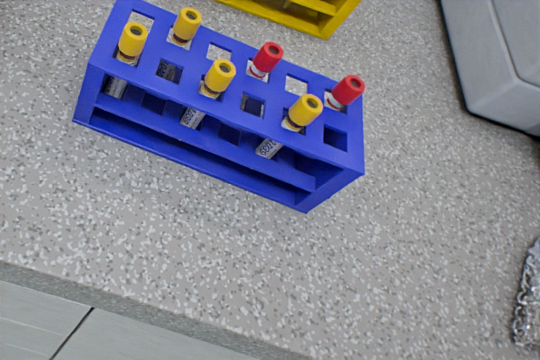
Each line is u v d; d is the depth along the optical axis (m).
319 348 0.301
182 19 0.300
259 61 0.311
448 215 0.394
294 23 0.469
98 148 0.331
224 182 0.347
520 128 0.468
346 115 0.325
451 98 0.480
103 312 0.461
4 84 0.337
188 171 0.343
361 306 0.326
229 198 0.341
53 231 0.290
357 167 0.302
